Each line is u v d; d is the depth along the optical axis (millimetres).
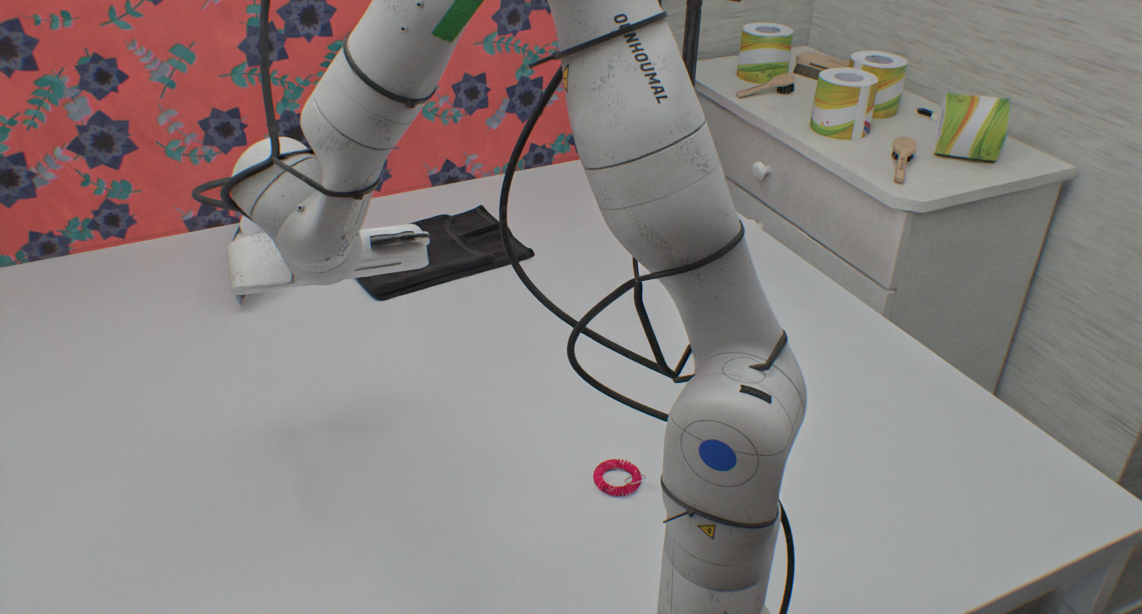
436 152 1692
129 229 1509
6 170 1385
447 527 992
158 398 1174
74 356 1249
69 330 1302
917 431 1140
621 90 597
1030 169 1514
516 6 1624
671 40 615
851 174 1499
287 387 1197
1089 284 1568
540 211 1642
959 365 1693
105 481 1045
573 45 622
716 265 652
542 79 1717
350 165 660
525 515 1009
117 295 1383
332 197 667
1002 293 1639
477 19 1604
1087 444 1638
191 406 1161
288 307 1361
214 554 956
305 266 798
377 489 1040
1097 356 1583
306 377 1216
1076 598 1103
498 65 1663
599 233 1574
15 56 1319
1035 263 1637
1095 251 1545
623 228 630
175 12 1384
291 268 839
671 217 613
